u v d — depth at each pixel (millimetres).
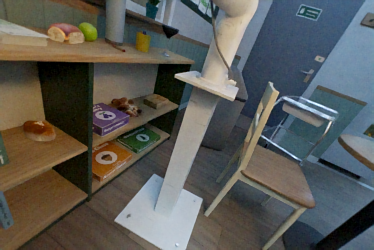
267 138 1523
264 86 2207
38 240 712
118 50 729
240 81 1418
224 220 1080
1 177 508
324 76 1925
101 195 967
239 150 1187
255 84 2242
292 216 838
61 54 457
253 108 2359
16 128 688
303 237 1124
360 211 884
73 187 885
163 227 909
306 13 1801
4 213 623
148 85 1417
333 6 1703
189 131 691
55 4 644
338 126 2034
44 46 457
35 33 452
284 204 1389
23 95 670
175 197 872
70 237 755
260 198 1361
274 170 935
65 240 740
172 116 1548
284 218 1256
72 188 878
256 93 2276
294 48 1945
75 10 711
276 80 2129
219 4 455
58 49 473
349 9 1666
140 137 1362
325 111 1402
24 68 635
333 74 1887
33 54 404
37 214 732
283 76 2084
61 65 611
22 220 697
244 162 827
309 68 1954
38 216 727
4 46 369
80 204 881
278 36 1965
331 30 1770
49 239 726
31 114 726
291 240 1084
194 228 971
